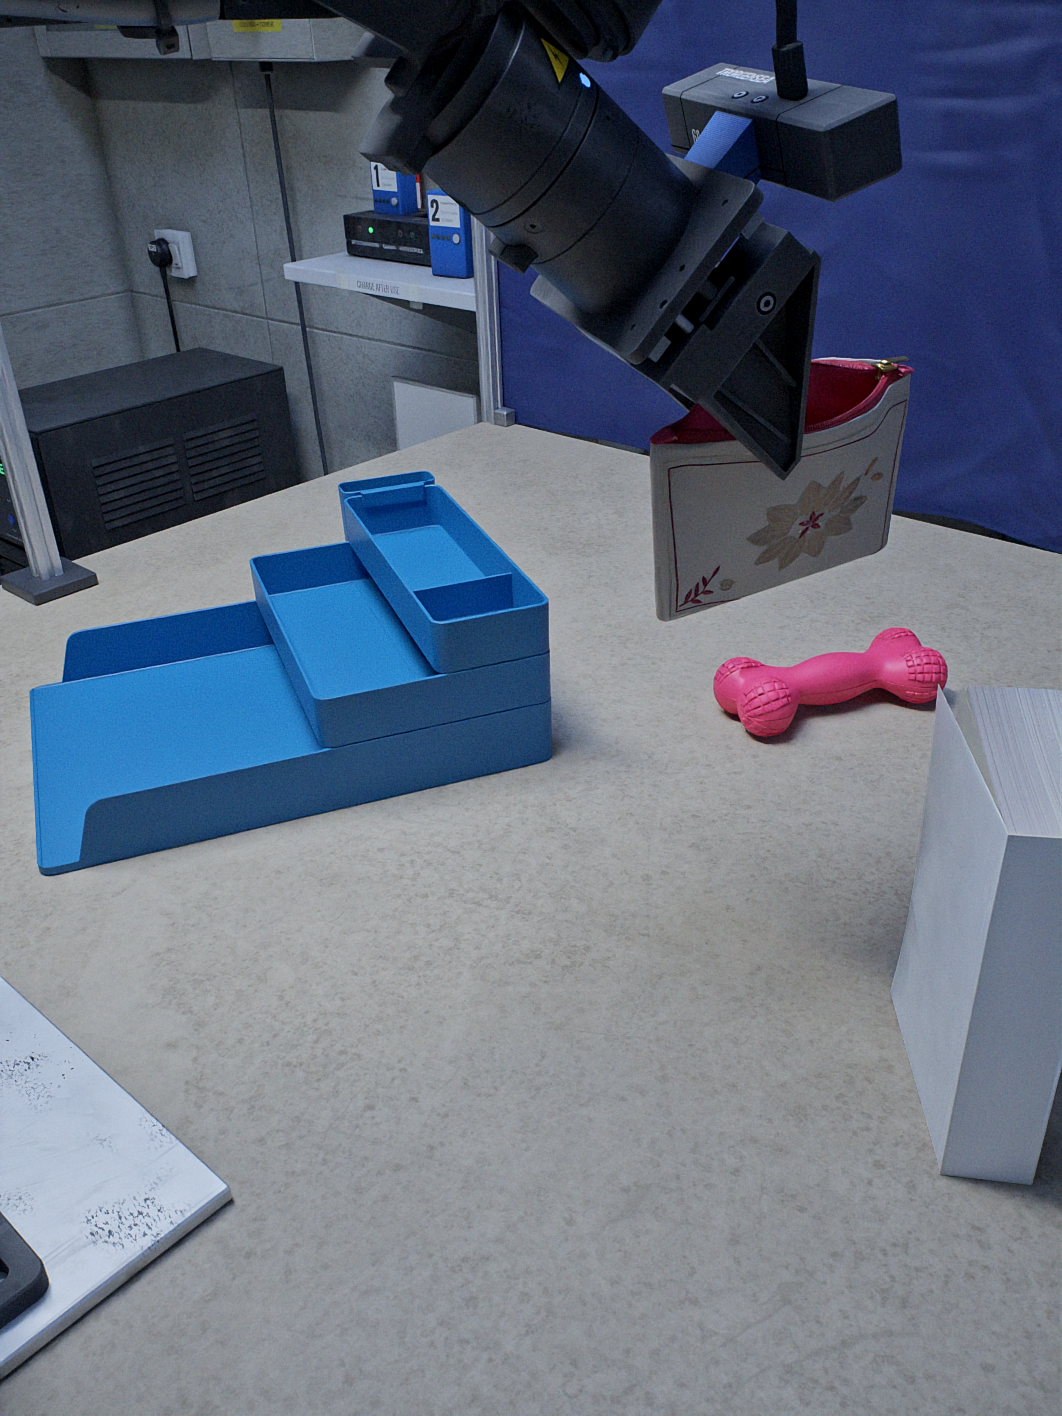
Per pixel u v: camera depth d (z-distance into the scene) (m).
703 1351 0.451
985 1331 0.455
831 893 0.676
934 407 1.114
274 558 0.920
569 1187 0.514
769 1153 0.526
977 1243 0.486
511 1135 0.538
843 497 0.569
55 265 2.501
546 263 0.454
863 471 0.568
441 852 0.720
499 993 0.616
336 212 2.123
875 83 1.040
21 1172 0.520
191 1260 0.490
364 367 2.236
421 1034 0.593
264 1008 0.612
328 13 0.370
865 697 0.863
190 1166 0.519
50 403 2.090
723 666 0.835
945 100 1.001
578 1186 0.514
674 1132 0.537
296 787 0.743
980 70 0.980
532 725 0.784
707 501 0.540
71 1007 0.618
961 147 1.010
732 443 0.521
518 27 0.406
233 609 0.928
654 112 1.188
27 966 0.645
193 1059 0.584
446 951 0.644
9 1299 0.459
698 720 0.843
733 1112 0.546
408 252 1.710
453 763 0.776
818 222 1.120
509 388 1.445
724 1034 0.587
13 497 1.032
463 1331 0.460
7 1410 0.442
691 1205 0.505
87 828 0.706
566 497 1.234
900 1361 0.446
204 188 2.334
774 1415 0.431
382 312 2.147
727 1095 0.554
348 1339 0.459
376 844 0.729
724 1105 0.549
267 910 0.679
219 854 0.726
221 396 2.189
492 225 0.444
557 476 1.290
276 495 1.265
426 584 0.857
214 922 0.671
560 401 1.403
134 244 2.558
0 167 2.365
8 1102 0.554
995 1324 0.457
